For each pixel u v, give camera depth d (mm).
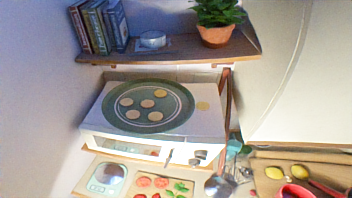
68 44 577
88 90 642
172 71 593
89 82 657
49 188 339
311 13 115
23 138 343
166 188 304
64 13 590
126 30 595
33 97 406
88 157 575
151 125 387
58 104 478
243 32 384
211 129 275
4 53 370
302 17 134
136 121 427
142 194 309
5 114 329
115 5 523
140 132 373
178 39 501
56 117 459
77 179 474
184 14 511
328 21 97
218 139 233
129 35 627
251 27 329
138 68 675
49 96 454
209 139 247
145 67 656
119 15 542
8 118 331
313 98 110
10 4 412
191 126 320
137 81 635
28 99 392
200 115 345
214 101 372
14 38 402
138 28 621
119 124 437
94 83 693
